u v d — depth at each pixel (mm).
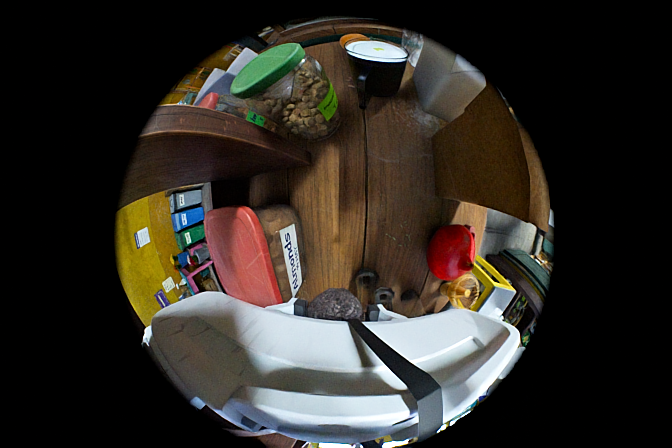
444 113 97
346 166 193
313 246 253
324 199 219
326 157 194
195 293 1193
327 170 202
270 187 232
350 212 217
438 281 219
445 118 109
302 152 166
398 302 255
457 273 134
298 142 193
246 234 125
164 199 799
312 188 217
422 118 130
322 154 194
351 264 248
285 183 223
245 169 158
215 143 52
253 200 250
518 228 501
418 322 58
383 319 92
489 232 748
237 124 56
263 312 63
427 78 55
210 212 129
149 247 534
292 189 225
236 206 116
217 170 115
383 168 182
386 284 246
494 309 205
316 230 240
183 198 1060
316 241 248
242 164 128
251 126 70
